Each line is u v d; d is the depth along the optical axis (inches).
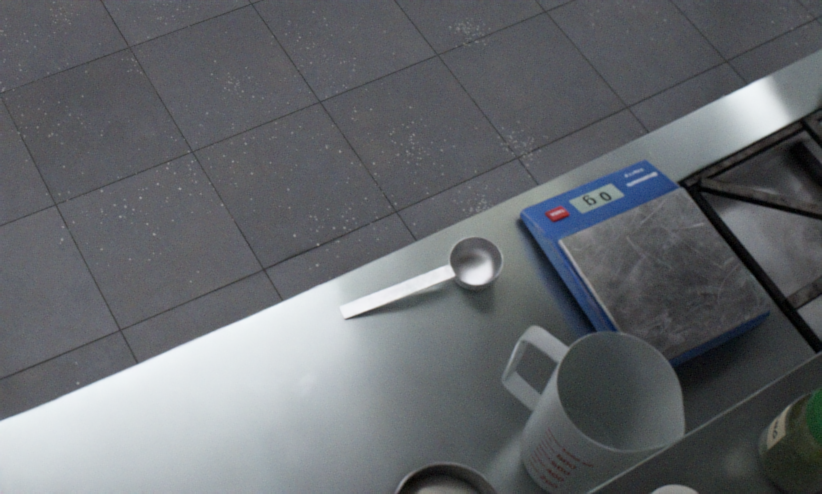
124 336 90.79
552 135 103.11
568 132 103.33
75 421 50.45
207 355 52.49
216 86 105.74
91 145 101.60
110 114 103.63
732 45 109.81
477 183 99.94
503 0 112.67
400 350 52.76
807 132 60.38
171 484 48.81
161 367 52.09
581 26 110.88
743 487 38.24
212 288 93.48
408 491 47.33
